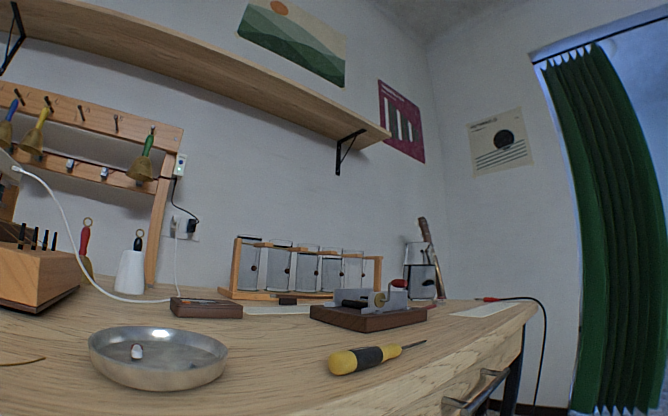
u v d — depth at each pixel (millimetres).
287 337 270
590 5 917
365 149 1262
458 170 1677
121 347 144
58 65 497
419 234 1090
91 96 570
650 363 515
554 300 1028
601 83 944
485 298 617
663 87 1395
